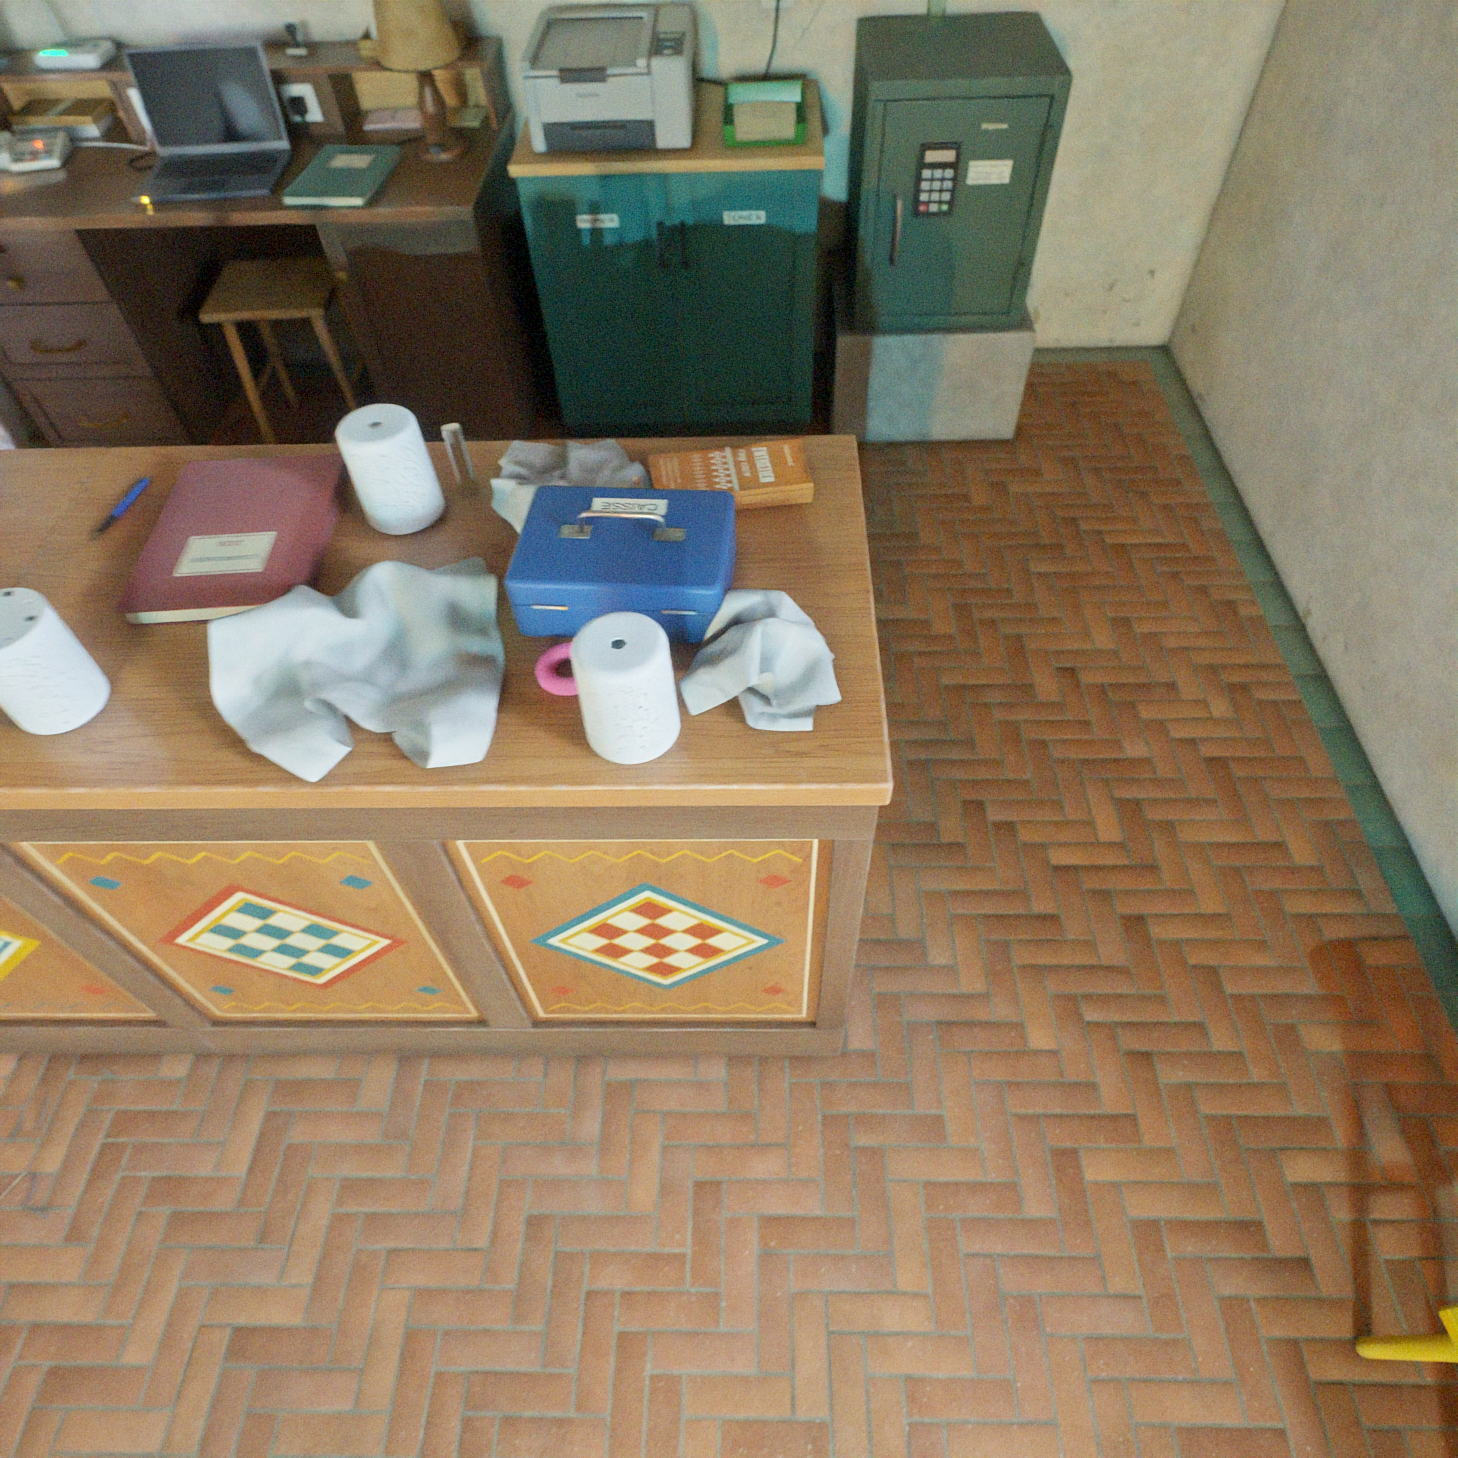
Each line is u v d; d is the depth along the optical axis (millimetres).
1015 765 2155
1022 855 2014
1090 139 2704
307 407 3109
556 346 2671
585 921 1331
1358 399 2160
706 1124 1696
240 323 3058
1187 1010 1797
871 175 2344
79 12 2505
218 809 1095
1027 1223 1585
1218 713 2229
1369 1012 1785
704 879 1236
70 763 1067
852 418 2839
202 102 2380
